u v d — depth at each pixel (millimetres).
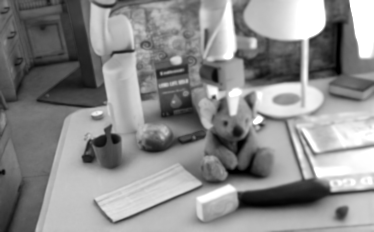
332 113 1610
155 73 1717
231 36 1345
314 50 2321
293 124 1594
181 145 1639
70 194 1556
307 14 1478
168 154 1615
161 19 2337
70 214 1483
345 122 1522
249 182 1436
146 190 1486
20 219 2733
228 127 1409
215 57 1363
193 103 1823
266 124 1635
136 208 1428
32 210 2772
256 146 1460
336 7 1898
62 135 1836
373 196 1300
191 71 2437
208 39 1350
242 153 1456
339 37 2319
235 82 1348
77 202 1520
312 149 1477
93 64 3621
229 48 1348
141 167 1590
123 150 1682
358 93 1626
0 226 2542
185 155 1593
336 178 1363
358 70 2105
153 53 2419
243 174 1468
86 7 3466
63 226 1449
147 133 1629
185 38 2363
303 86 1601
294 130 1570
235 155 1474
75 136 1809
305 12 1474
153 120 1788
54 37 4110
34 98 3800
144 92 2522
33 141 3327
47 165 3079
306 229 1262
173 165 1544
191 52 2392
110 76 1670
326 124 1555
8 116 3662
